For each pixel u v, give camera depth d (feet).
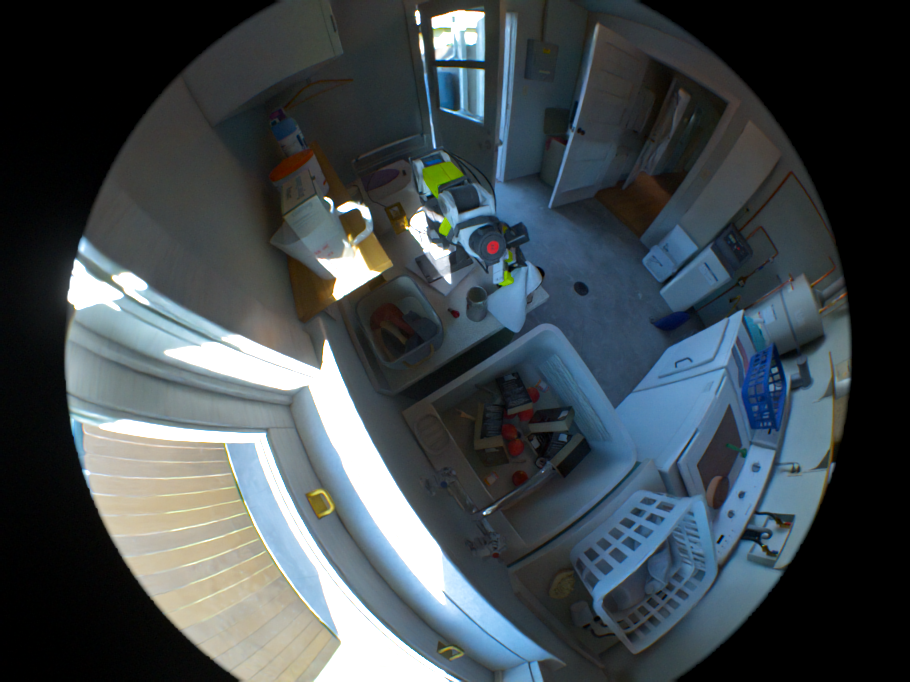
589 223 6.581
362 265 1.175
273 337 0.718
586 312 5.549
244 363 0.548
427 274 2.468
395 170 3.314
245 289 0.691
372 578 0.653
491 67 1.682
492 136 3.014
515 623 0.600
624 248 6.233
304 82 1.618
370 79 2.316
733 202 2.049
